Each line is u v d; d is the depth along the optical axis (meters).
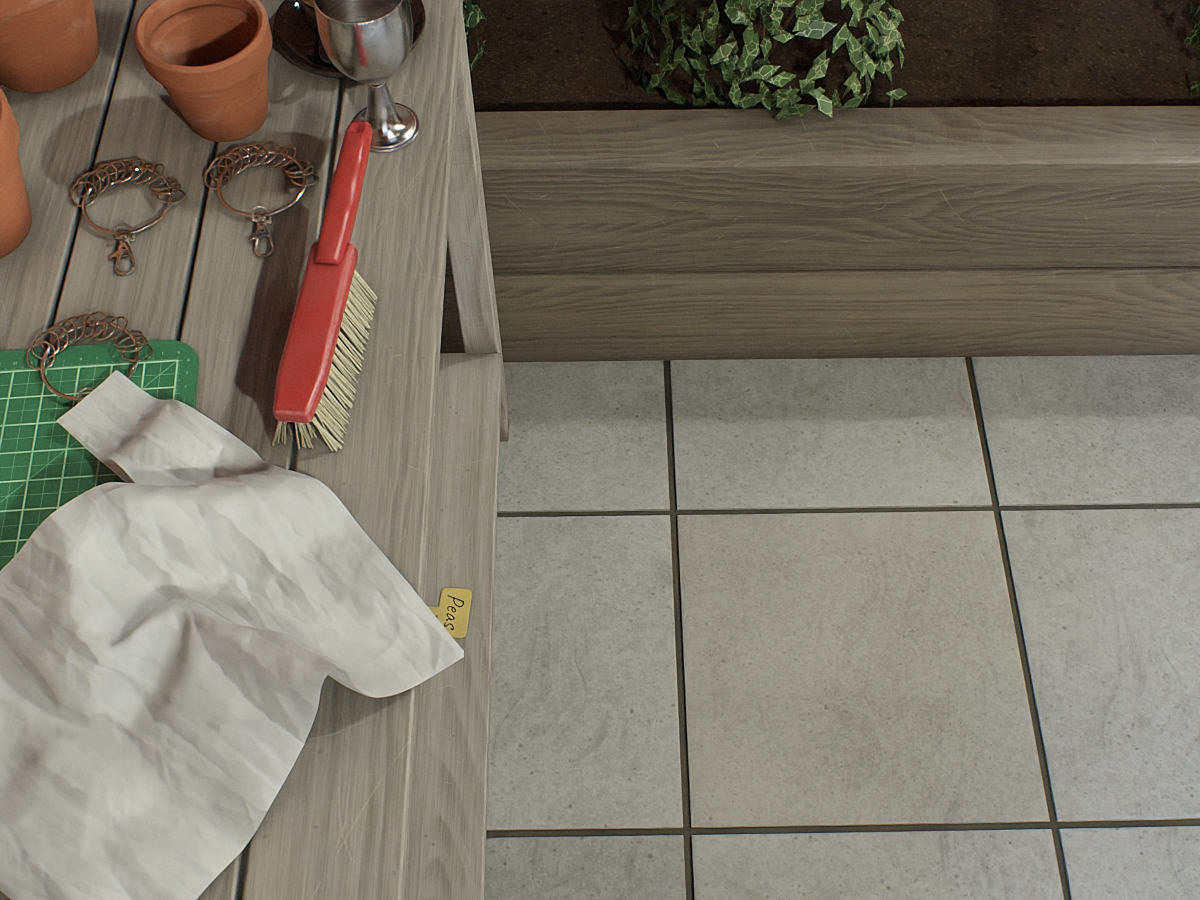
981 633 1.815
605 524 1.906
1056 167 1.702
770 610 1.835
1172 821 1.685
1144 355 2.054
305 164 1.184
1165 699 1.763
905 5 1.946
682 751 1.738
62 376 1.066
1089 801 1.693
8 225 1.110
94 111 1.223
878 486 1.936
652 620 1.828
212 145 1.203
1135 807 1.688
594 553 1.882
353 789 0.892
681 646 1.815
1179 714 1.752
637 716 1.757
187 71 1.106
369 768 0.900
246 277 1.120
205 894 0.857
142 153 1.195
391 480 1.017
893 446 1.971
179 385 1.060
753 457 1.963
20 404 1.052
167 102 1.228
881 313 1.953
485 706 1.534
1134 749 1.728
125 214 1.157
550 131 1.730
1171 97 1.838
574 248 1.826
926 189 1.734
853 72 1.723
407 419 1.045
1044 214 1.776
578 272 1.878
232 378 1.067
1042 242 1.824
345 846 0.873
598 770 1.720
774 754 1.729
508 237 1.805
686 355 2.036
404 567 0.978
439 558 1.633
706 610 1.836
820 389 2.025
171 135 1.206
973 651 1.801
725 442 1.977
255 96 1.169
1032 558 1.873
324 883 0.860
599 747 1.735
